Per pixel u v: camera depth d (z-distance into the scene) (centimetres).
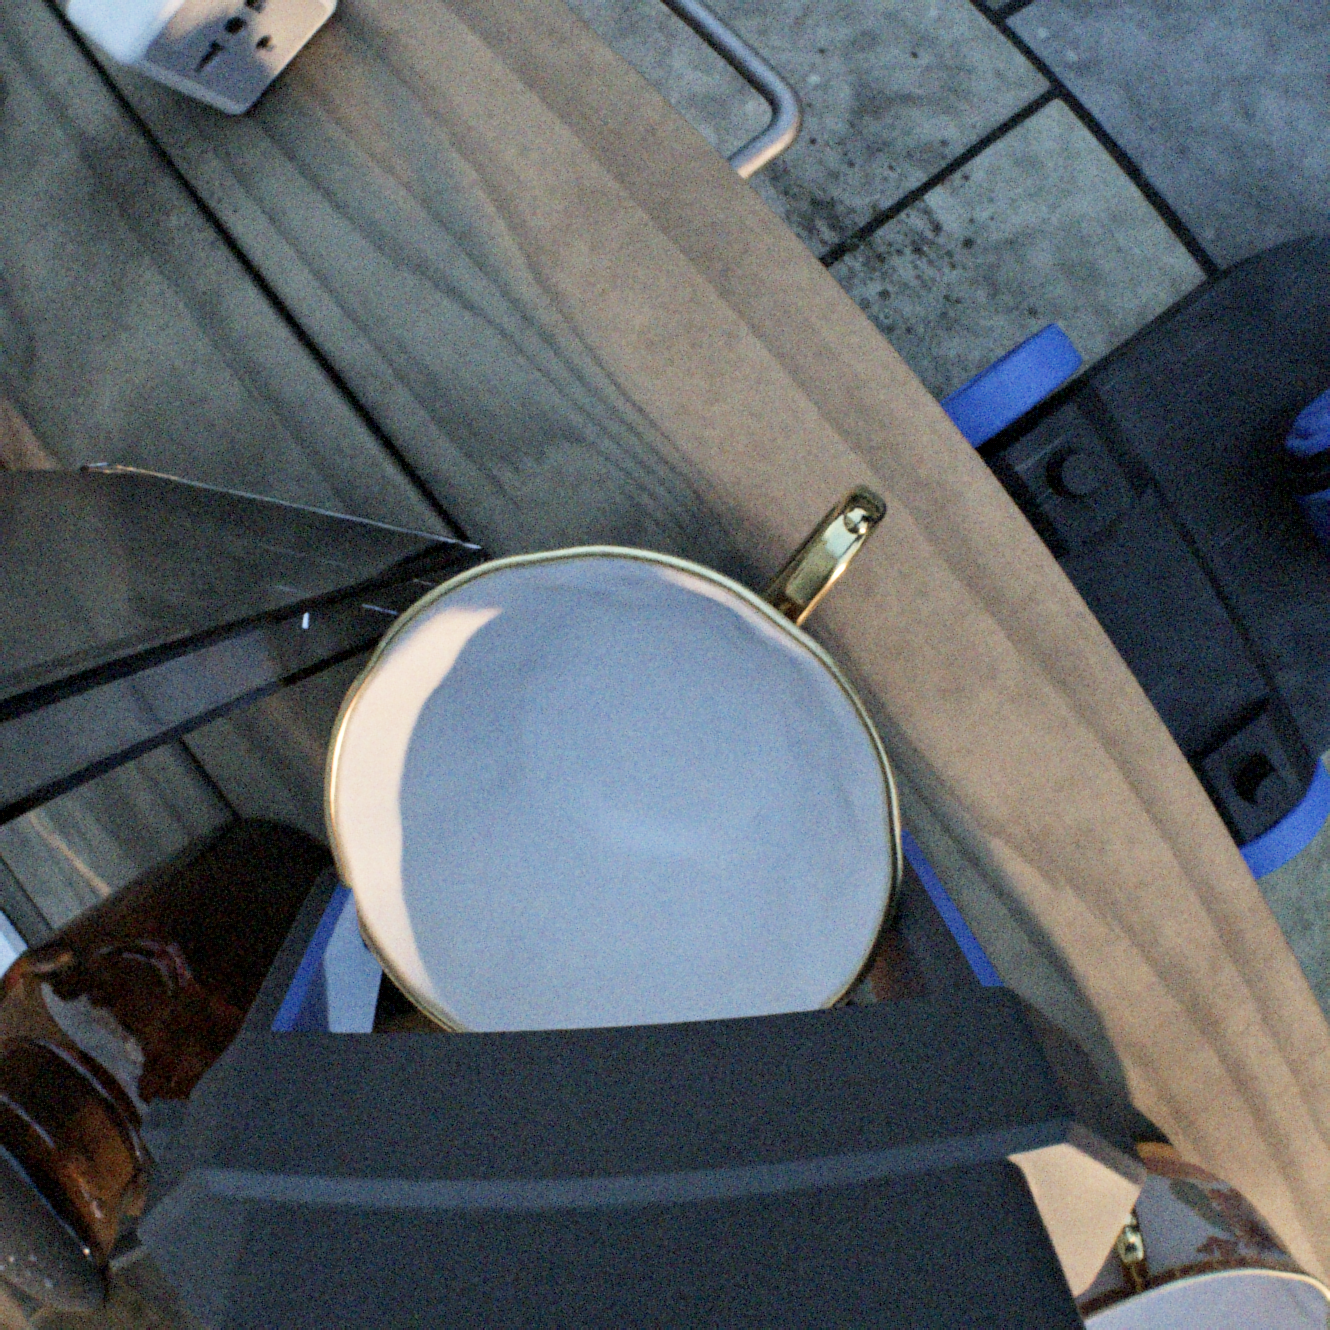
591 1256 7.9
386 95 20.1
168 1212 8.6
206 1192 8.3
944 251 96.0
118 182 21.7
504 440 21.7
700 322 20.4
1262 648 83.3
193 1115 9.8
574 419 21.3
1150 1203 18.4
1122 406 81.0
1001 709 21.2
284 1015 12.2
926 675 21.3
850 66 92.4
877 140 94.1
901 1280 7.5
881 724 21.7
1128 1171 9.2
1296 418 77.8
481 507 22.1
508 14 19.2
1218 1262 15.4
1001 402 80.2
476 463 21.9
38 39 21.0
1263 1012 21.6
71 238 22.3
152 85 20.9
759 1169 8.6
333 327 21.7
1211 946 21.5
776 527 21.1
